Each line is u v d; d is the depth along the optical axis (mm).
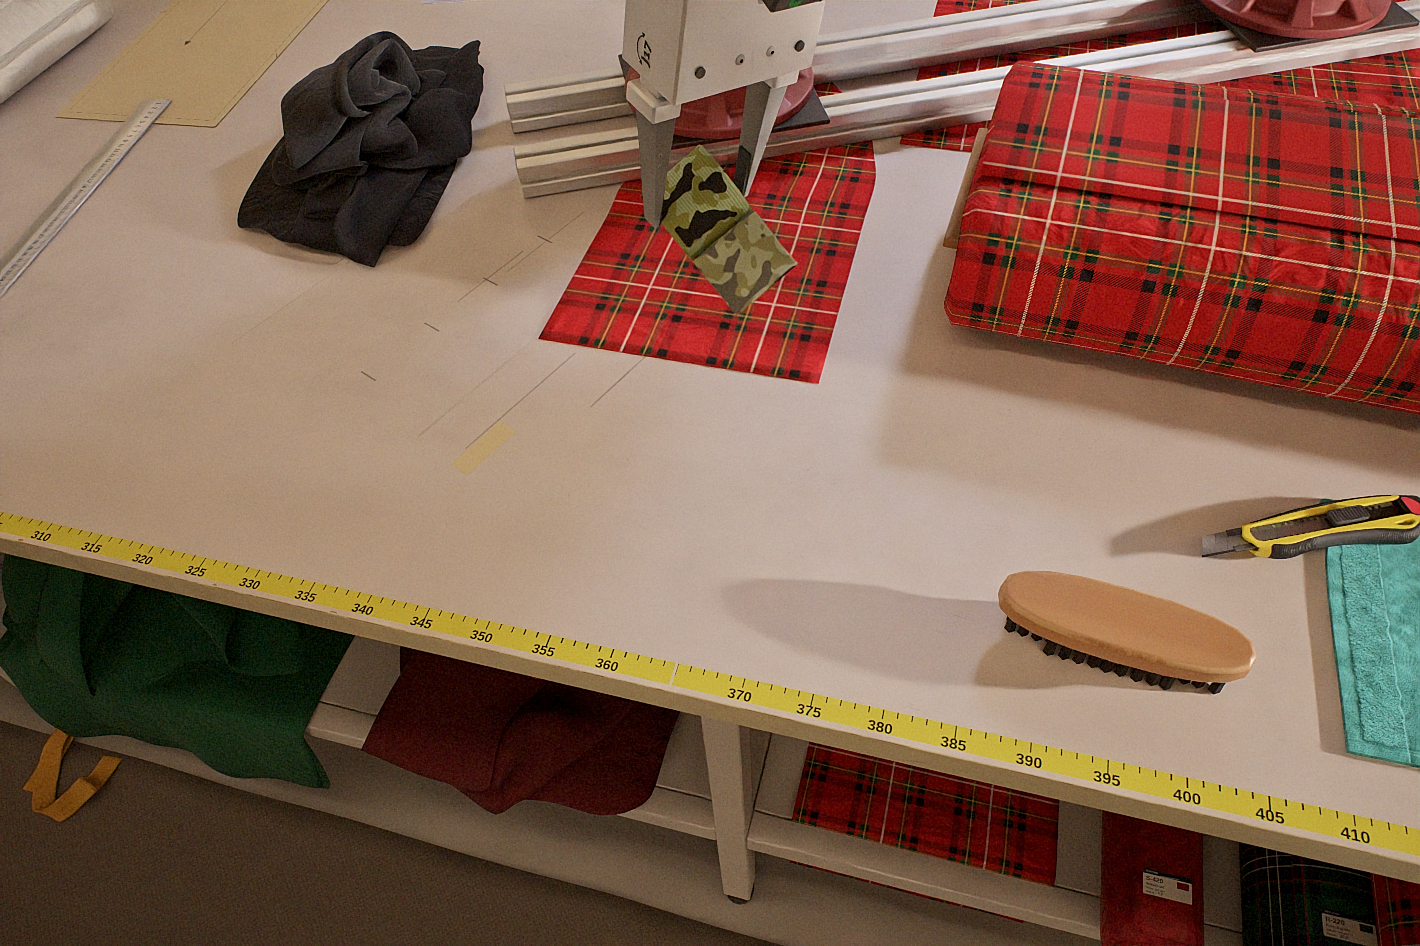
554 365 918
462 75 1184
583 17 1318
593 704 1257
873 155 1092
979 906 1201
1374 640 702
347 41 1310
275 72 1271
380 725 1290
